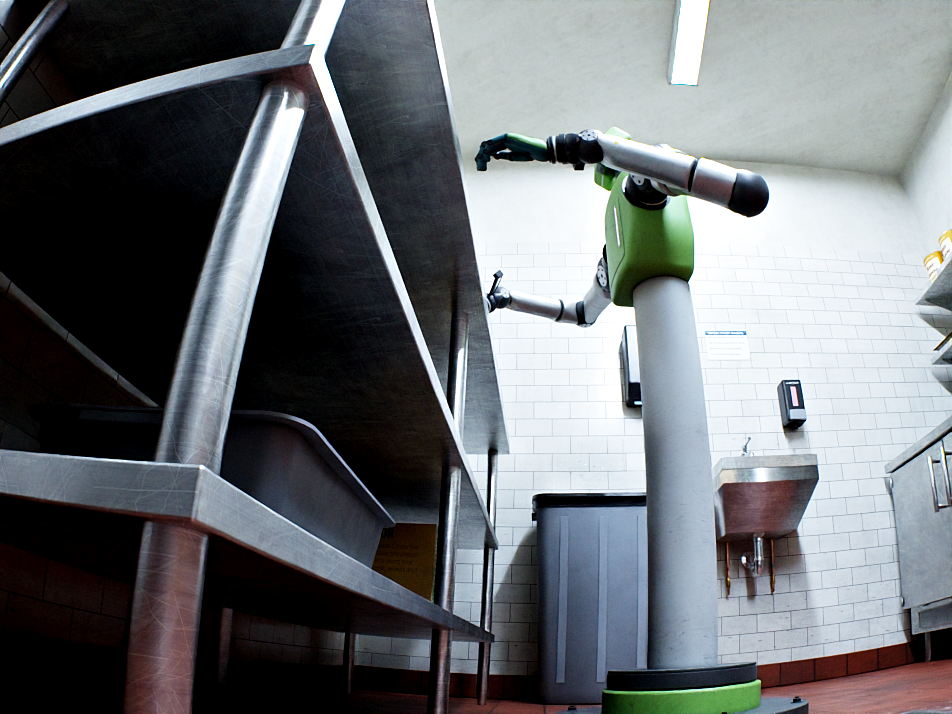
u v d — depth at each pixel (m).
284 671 1.639
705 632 1.117
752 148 3.071
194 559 0.296
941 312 2.625
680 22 2.346
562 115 3.042
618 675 1.107
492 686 2.248
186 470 0.291
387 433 1.126
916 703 0.898
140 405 1.080
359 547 0.882
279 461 0.597
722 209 3.048
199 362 0.330
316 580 0.458
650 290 1.460
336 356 0.857
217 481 0.304
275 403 1.028
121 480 0.293
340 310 0.745
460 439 1.215
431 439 1.142
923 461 2.014
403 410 1.022
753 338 2.722
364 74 0.834
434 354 1.633
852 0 2.064
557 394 2.740
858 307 2.709
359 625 1.248
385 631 1.486
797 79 2.574
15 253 0.635
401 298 0.725
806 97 2.665
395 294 0.708
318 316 0.760
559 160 1.226
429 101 0.880
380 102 0.884
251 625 1.489
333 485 0.741
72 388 0.885
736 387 2.636
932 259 2.497
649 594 1.220
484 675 1.950
